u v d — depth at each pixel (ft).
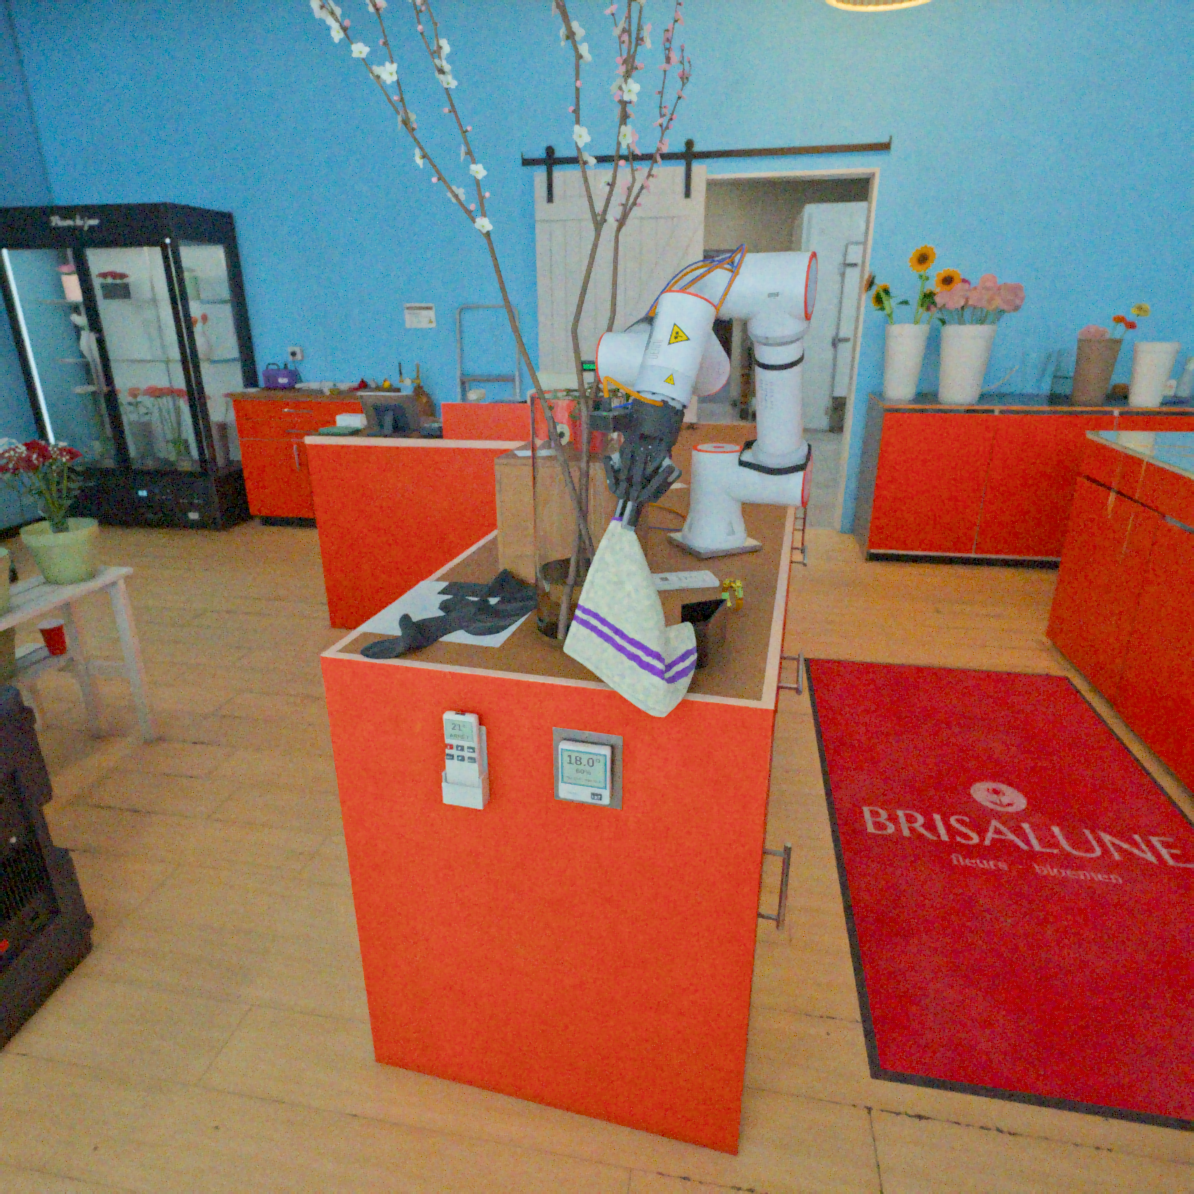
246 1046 5.346
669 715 3.754
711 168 15.025
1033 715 9.439
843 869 6.922
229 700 10.013
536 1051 4.782
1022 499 14.090
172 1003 5.681
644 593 3.557
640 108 14.907
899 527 14.661
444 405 10.654
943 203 14.515
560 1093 4.851
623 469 3.528
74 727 9.412
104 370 16.468
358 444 11.072
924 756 8.611
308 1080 5.107
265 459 17.100
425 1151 4.674
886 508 14.587
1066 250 14.410
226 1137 4.768
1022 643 11.451
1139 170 13.809
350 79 15.688
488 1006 4.760
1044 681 10.272
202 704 9.920
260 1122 4.852
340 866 7.036
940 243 14.741
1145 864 6.955
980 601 13.051
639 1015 4.458
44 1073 5.182
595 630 3.671
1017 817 7.590
